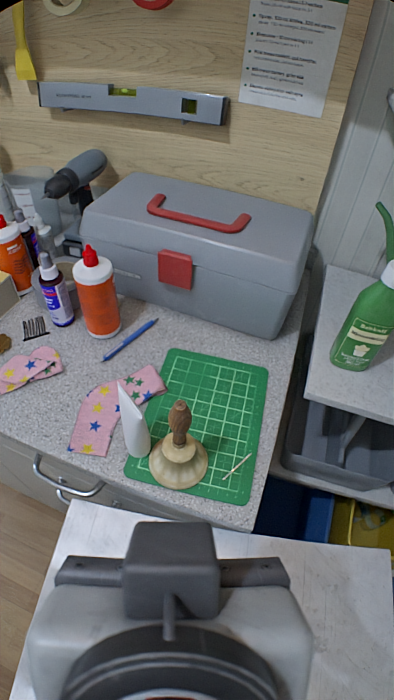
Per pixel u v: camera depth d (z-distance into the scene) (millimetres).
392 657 391
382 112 512
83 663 83
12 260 605
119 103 585
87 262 505
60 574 125
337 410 844
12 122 698
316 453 823
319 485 777
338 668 384
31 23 519
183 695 77
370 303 461
